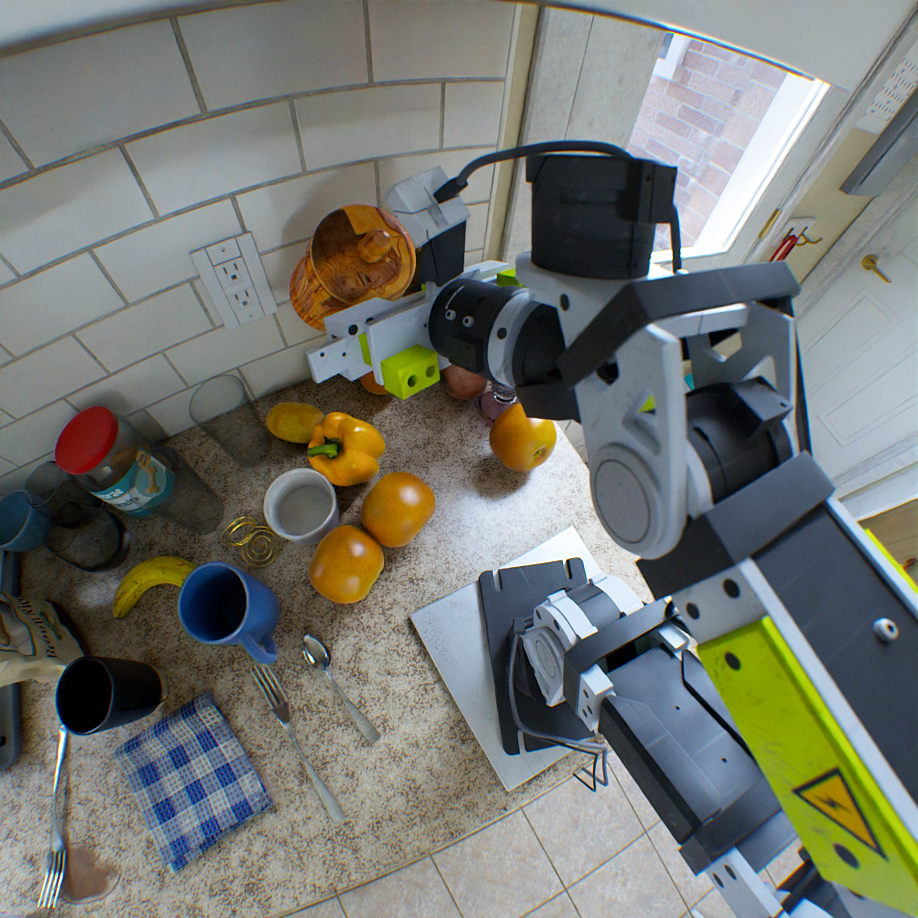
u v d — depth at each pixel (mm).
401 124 310
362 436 416
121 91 185
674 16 67
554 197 130
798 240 869
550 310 187
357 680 377
